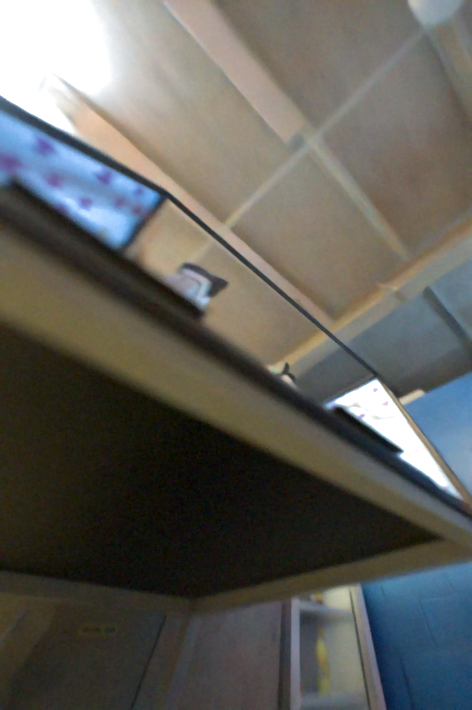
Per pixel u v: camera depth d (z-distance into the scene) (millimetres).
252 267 898
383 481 302
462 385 2221
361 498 401
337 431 297
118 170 550
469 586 1238
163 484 364
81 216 616
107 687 674
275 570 625
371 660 1209
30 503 392
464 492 583
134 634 775
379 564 552
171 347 199
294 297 3113
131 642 760
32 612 680
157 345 188
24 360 227
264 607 1084
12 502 389
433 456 308
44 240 171
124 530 461
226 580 672
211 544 511
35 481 353
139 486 366
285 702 897
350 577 568
